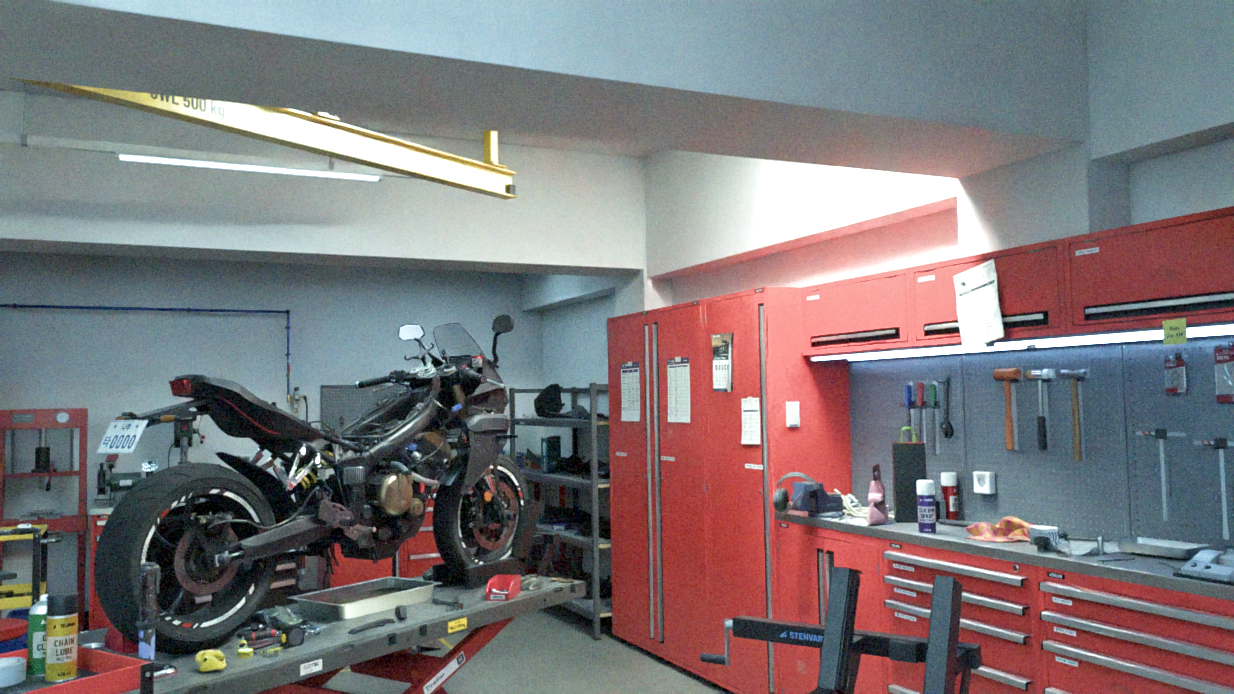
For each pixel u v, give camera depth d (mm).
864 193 4532
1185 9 3154
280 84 2675
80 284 7238
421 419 4066
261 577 3500
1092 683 3104
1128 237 3207
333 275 8000
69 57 2458
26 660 2501
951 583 2267
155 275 7449
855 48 3042
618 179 6457
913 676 3817
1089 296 3335
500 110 2938
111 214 5188
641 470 5907
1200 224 2993
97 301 7278
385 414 4262
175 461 7437
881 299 4270
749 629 2645
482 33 2529
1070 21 3448
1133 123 3310
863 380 4785
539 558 8434
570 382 8161
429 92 2760
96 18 2217
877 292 4293
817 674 4358
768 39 2906
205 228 5376
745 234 5430
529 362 8673
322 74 2599
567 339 8225
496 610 3994
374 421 4227
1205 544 3184
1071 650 3137
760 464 4761
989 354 4075
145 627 2963
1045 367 3823
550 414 7252
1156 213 3440
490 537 4504
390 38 2427
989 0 3291
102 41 2354
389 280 8190
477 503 4355
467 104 2875
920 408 4401
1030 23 3366
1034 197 3644
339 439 3775
